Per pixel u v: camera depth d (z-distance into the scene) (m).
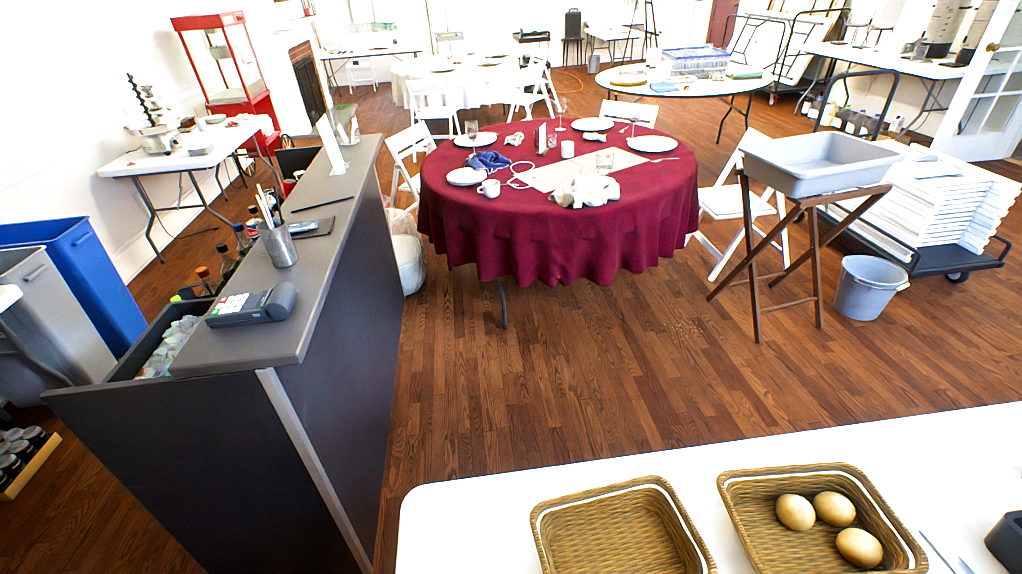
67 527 1.750
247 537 1.219
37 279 2.005
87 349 2.234
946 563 0.808
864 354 2.226
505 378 2.244
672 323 2.502
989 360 2.145
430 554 0.877
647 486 0.962
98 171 2.974
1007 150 3.998
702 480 0.966
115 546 1.678
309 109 6.104
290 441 1.022
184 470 1.038
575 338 2.452
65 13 2.970
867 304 2.353
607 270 2.133
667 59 4.329
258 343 0.915
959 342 2.251
